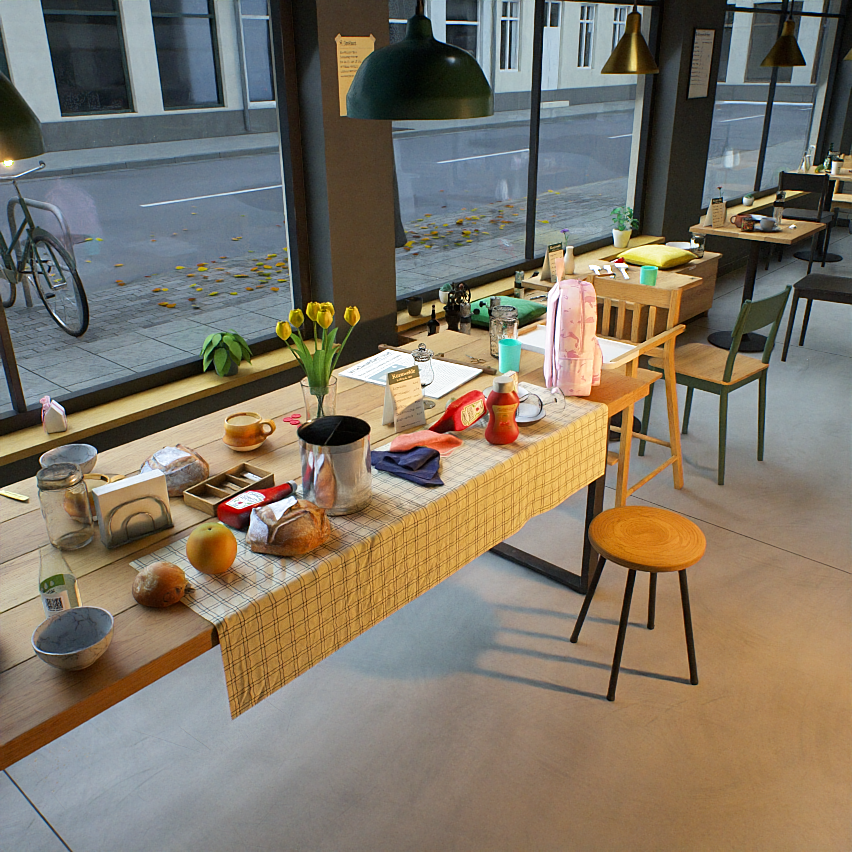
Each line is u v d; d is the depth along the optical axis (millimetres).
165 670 1463
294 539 1717
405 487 2000
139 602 1574
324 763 2188
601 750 2219
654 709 2355
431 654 2580
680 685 2443
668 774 2143
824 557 3050
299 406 2471
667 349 3221
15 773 2168
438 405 2466
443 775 2147
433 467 2067
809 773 2141
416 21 2030
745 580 2922
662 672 2494
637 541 2315
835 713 2333
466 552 2078
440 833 1988
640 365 4932
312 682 2471
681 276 3885
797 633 2654
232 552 1655
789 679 2461
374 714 2348
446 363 2763
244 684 1610
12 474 2814
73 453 2096
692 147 5846
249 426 2158
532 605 2803
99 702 1376
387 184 3747
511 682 2462
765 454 3831
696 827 1996
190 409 3282
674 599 2826
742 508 3382
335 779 2139
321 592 1706
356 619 1817
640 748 2223
